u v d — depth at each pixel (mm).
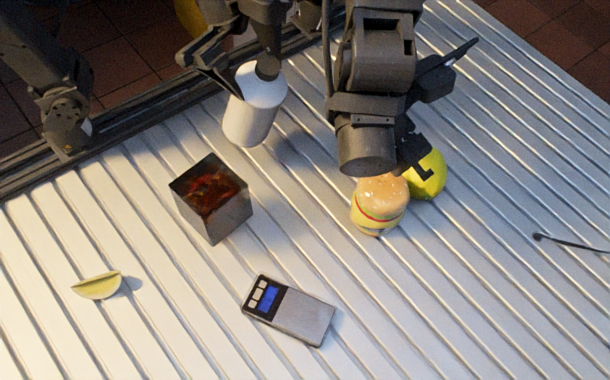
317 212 818
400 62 510
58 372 657
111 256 745
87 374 660
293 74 967
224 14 596
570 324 764
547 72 1049
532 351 736
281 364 691
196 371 675
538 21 2585
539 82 1030
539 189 887
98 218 774
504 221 856
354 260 781
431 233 834
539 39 2514
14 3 615
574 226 855
